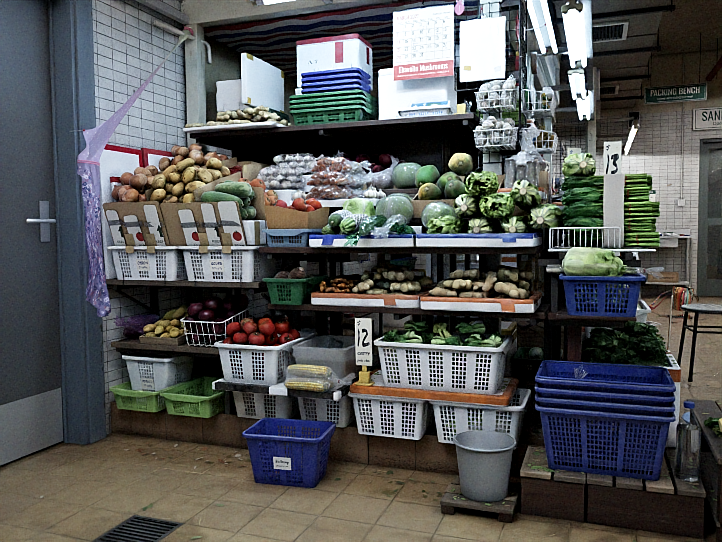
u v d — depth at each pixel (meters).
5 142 2.671
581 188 2.386
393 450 2.626
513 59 4.569
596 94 6.958
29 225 2.788
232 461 2.718
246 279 2.756
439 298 2.450
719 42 8.499
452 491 2.270
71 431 2.975
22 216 2.754
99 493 2.397
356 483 2.468
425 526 2.104
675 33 8.088
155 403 2.923
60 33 2.863
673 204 9.136
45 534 2.073
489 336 2.645
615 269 2.117
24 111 2.757
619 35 5.789
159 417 3.021
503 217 2.411
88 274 2.868
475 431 2.343
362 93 3.196
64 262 2.931
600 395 2.085
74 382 2.952
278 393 2.604
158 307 3.341
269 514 2.204
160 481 2.507
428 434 2.578
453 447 2.538
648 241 2.289
